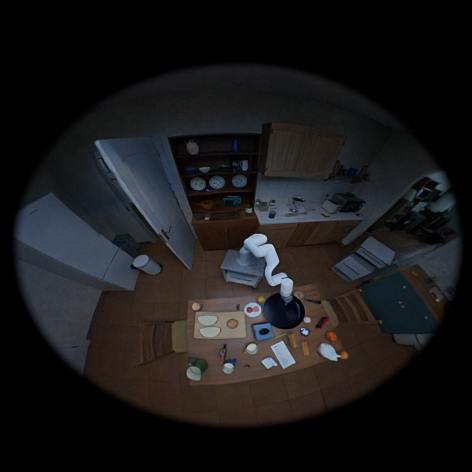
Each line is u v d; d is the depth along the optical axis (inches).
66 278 42.11
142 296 64.94
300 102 30.80
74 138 27.03
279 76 17.29
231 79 19.96
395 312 40.88
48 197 24.99
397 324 38.60
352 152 49.47
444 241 89.24
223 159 50.53
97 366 34.33
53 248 27.33
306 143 38.49
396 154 39.80
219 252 90.35
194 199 67.78
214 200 70.55
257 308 36.61
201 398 31.54
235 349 28.94
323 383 34.07
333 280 72.99
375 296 52.77
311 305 37.71
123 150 24.07
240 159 51.48
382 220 100.02
